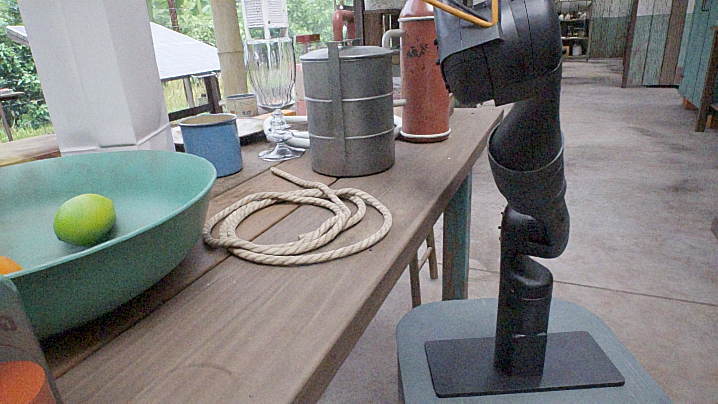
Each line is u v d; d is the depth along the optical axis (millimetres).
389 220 463
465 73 406
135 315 343
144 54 535
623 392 791
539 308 775
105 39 470
